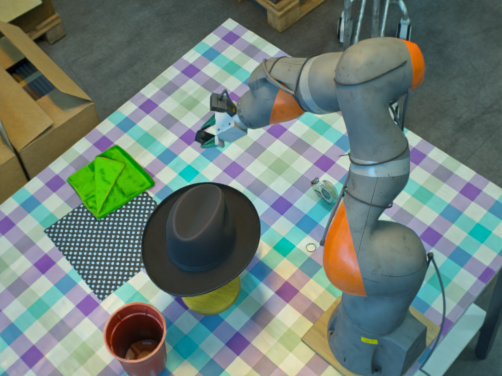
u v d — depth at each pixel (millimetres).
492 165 3588
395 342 2021
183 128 2691
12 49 3348
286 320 2254
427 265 1904
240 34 2930
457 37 4062
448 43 4042
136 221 2486
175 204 2074
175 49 4167
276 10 4096
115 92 4023
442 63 3967
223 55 2874
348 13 3211
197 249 2033
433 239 2369
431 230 2387
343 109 1779
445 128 3730
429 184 2483
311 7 4238
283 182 2531
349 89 1736
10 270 2419
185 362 2204
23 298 2360
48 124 3057
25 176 3114
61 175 2615
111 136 2695
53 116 3112
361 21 3791
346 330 2079
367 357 2087
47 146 3098
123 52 4183
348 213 1841
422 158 2543
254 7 4305
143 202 2526
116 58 4162
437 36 4076
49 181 2605
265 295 2305
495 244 2343
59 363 2231
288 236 2414
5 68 3285
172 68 2856
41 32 4152
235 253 2124
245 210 2220
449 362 2819
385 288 1853
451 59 3978
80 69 4136
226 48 2893
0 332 2300
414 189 2477
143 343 2247
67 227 2493
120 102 3981
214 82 2801
